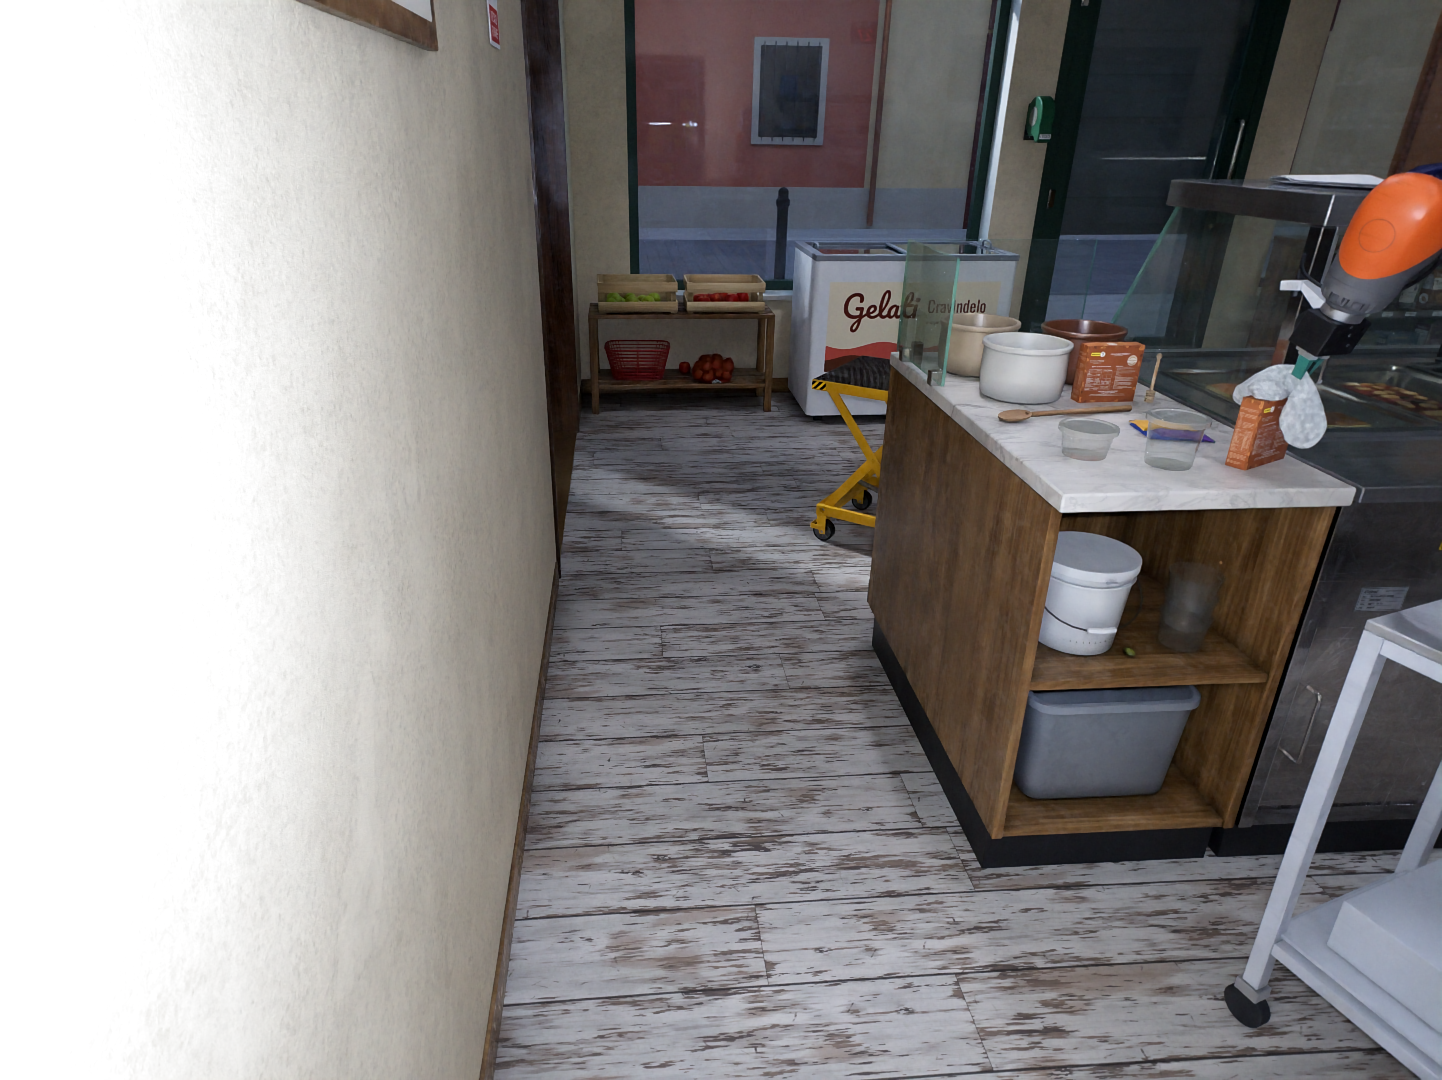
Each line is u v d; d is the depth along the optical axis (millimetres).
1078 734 1873
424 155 1178
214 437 556
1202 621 1953
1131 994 1690
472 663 1430
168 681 496
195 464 531
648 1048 1572
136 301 474
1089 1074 1548
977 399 2061
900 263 4556
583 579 3167
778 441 4597
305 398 714
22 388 384
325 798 740
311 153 747
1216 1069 1564
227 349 578
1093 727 1868
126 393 462
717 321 5247
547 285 4378
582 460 4290
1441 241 1383
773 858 1976
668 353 5002
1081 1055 1578
